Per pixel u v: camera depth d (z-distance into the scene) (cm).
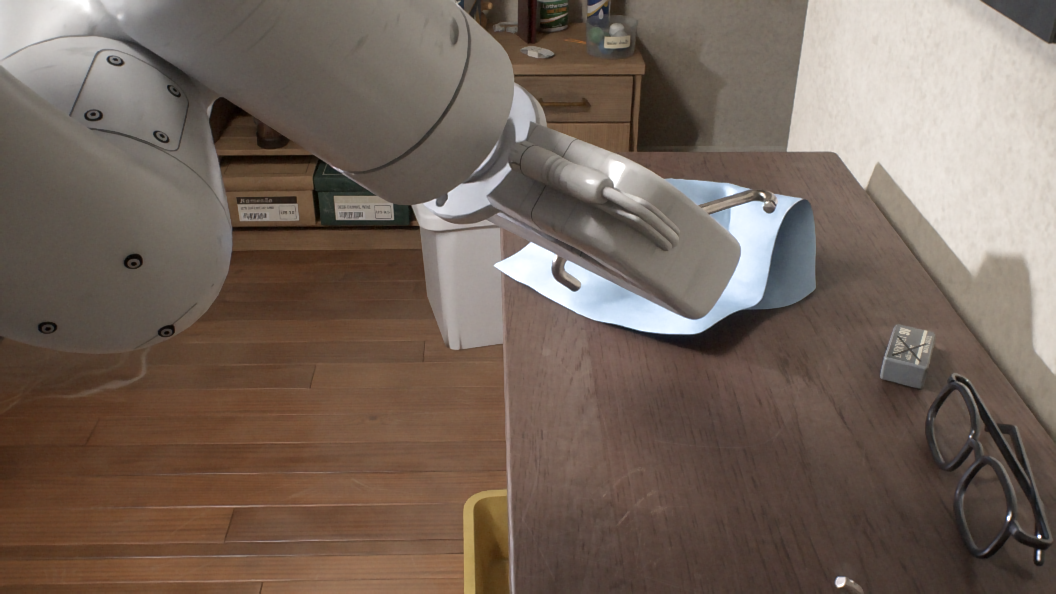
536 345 67.5
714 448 58.5
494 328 209.4
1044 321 68.5
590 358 66.3
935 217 85.4
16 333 29.3
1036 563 50.0
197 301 30.9
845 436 59.5
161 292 29.6
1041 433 59.9
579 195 34.6
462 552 161.1
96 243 27.4
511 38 239.0
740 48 260.0
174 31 29.3
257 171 235.1
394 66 33.0
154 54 32.7
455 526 166.0
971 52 78.6
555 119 228.4
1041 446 58.9
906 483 56.0
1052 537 52.5
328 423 189.0
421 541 163.0
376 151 35.1
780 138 272.9
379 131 34.3
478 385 199.7
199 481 174.8
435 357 208.0
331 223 239.6
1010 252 73.0
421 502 170.9
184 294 30.3
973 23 78.2
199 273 30.2
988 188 76.2
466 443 184.4
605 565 50.6
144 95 30.8
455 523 166.6
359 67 32.2
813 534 52.6
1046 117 68.0
